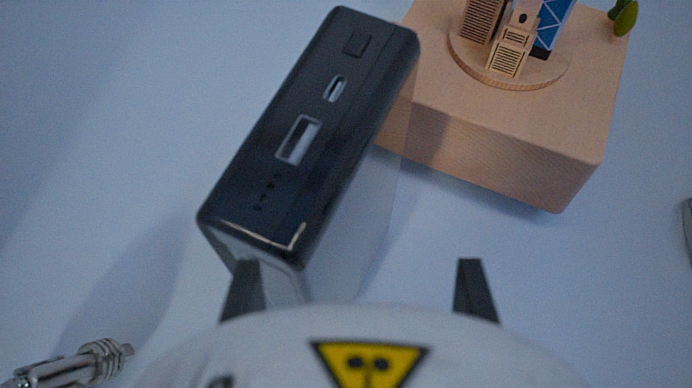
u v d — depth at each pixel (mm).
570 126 231
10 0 349
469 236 270
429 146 256
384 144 146
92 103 311
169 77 319
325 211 117
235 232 113
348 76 130
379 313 67
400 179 285
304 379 57
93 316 256
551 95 241
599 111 237
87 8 344
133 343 250
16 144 300
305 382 56
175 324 254
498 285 259
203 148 296
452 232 271
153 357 247
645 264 262
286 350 61
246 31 333
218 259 267
